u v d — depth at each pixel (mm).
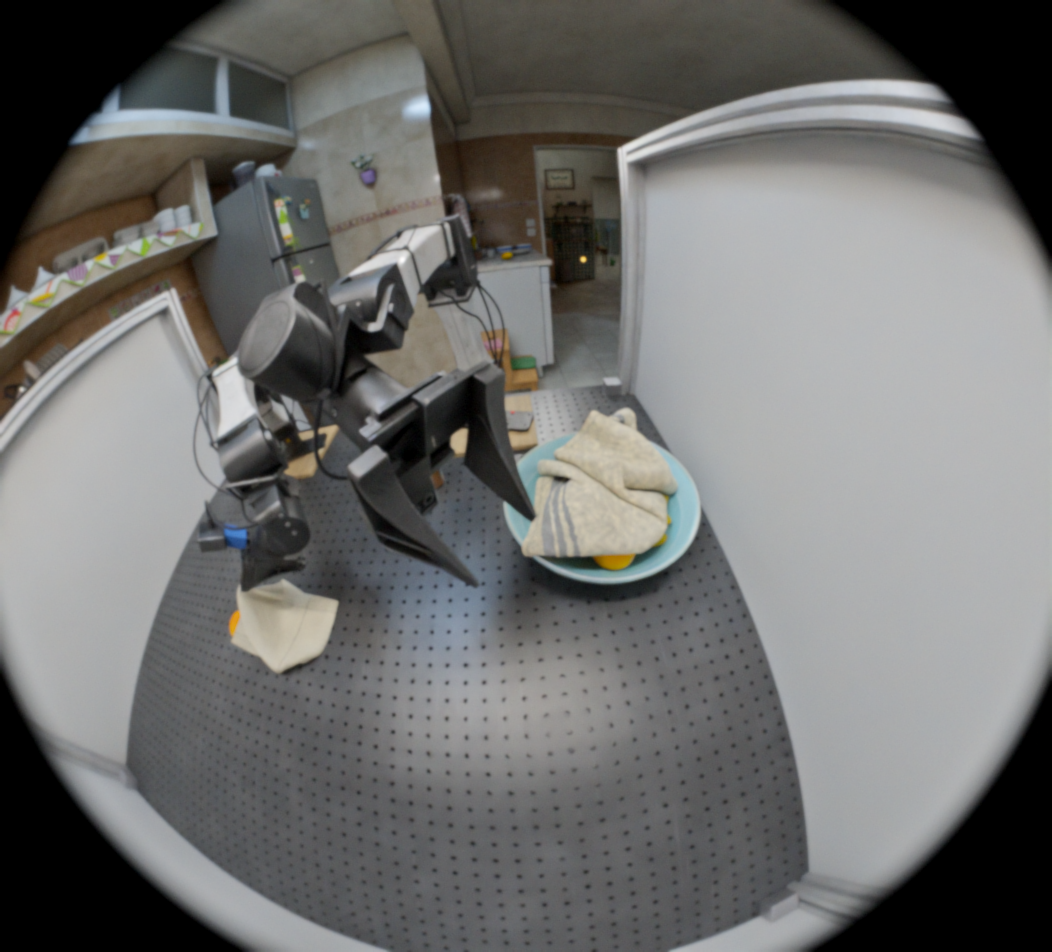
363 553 515
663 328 568
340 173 1122
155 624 350
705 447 491
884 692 112
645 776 239
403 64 658
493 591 452
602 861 159
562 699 329
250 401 335
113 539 291
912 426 123
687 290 443
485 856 173
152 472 446
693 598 405
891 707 96
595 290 4493
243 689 306
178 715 221
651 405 708
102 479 276
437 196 1360
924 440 112
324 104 731
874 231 99
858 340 164
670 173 352
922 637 92
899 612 125
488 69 1095
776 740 224
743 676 305
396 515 167
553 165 3728
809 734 189
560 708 321
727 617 373
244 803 155
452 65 793
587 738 288
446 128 1465
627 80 1229
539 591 446
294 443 710
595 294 4283
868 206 91
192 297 913
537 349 2214
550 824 207
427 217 1444
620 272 3287
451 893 124
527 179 2354
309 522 577
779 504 315
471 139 1980
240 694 298
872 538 171
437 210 1422
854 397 184
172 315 446
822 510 241
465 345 530
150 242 394
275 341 135
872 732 103
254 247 896
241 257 904
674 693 312
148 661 276
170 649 318
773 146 146
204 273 873
